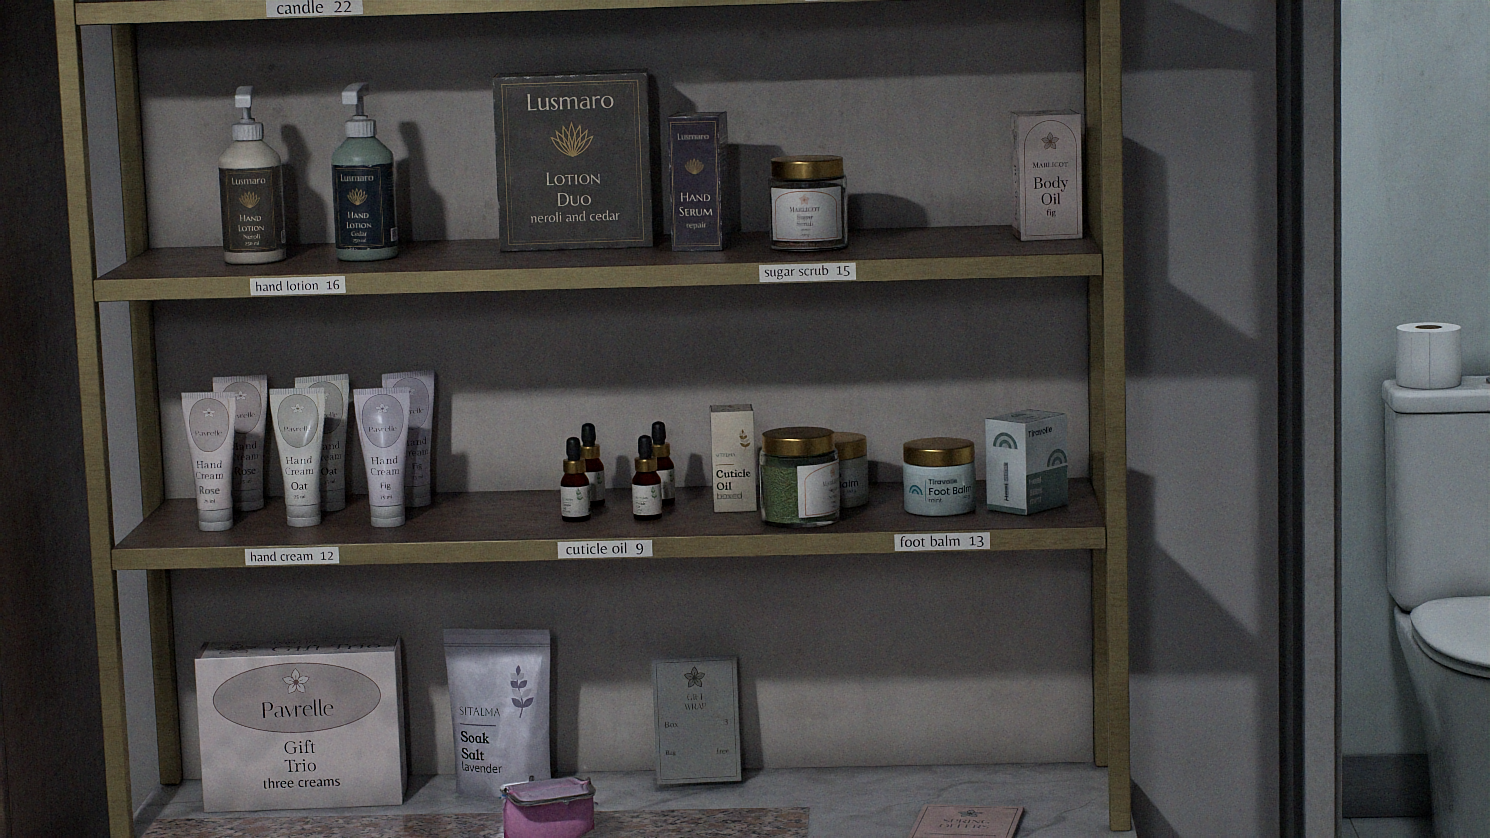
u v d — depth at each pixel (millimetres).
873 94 3282
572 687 3401
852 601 3373
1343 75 5623
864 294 3318
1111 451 3090
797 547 3116
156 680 3398
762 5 3272
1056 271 3060
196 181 3326
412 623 3397
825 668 3386
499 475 3366
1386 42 5610
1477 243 5663
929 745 3396
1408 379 5565
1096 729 3365
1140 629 3371
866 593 3371
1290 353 3422
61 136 3296
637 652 3392
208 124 3316
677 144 3150
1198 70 3270
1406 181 5649
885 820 3214
